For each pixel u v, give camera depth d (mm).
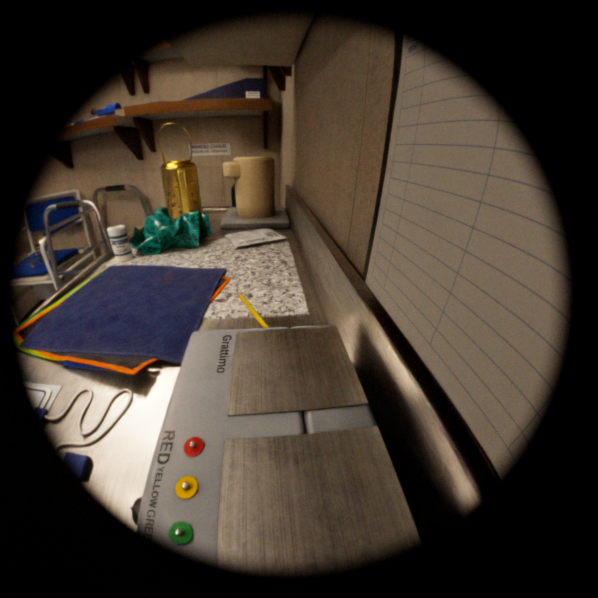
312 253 461
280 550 102
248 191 765
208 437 155
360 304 235
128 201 1546
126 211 1577
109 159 1398
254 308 385
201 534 107
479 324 106
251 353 221
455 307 122
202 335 242
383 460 143
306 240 522
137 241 593
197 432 157
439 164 127
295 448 150
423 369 157
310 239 476
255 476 134
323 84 409
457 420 124
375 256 216
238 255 571
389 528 110
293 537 108
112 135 1330
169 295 398
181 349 303
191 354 219
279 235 674
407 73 143
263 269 509
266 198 789
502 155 86
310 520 115
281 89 1044
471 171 105
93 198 1412
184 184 786
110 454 188
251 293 425
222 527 110
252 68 1255
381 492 126
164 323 337
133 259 543
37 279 1204
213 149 1457
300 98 660
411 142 151
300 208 590
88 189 1466
